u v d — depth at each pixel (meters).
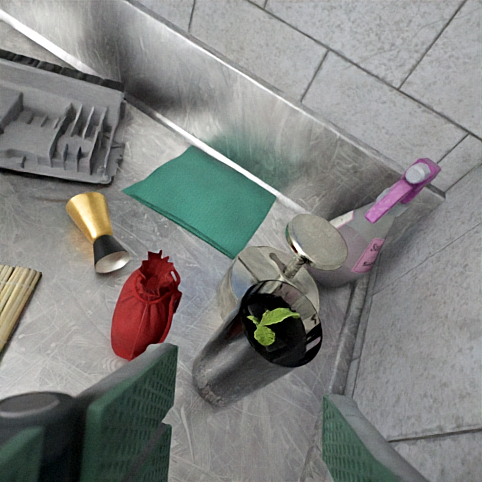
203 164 0.498
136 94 0.532
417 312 0.299
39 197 0.355
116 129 0.468
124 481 0.092
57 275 0.305
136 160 0.454
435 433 0.200
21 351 0.255
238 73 0.426
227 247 0.401
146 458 0.105
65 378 0.254
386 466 0.080
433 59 0.336
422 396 0.228
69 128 0.424
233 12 0.404
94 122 0.443
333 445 0.113
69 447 0.066
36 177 0.371
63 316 0.283
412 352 0.269
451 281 0.282
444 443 0.189
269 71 0.426
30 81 0.418
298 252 0.253
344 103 0.404
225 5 0.403
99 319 0.293
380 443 0.091
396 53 0.348
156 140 0.501
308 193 0.485
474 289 0.249
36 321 0.273
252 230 0.439
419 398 0.230
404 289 0.349
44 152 0.371
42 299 0.286
